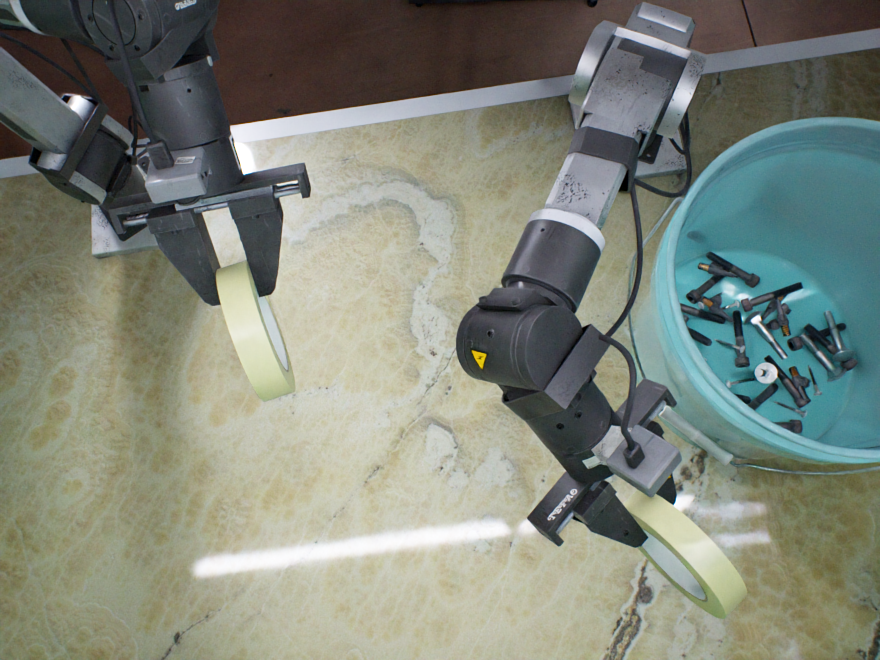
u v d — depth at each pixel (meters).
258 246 0.583
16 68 0.733
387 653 0.842
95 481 0.913
